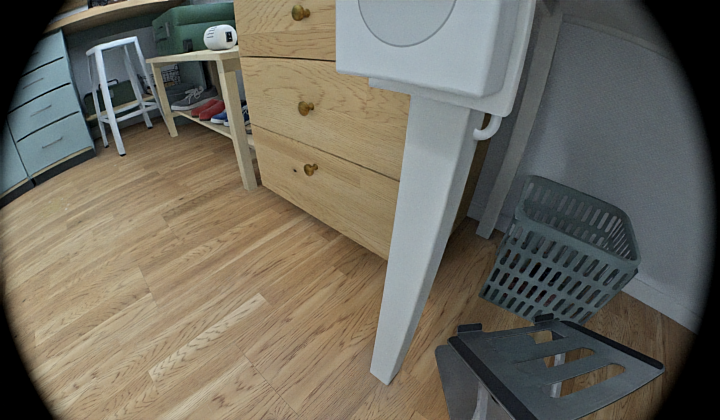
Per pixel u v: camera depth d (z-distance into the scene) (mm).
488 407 408
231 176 1076
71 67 1178
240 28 585
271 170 810
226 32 736
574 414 198
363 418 409
